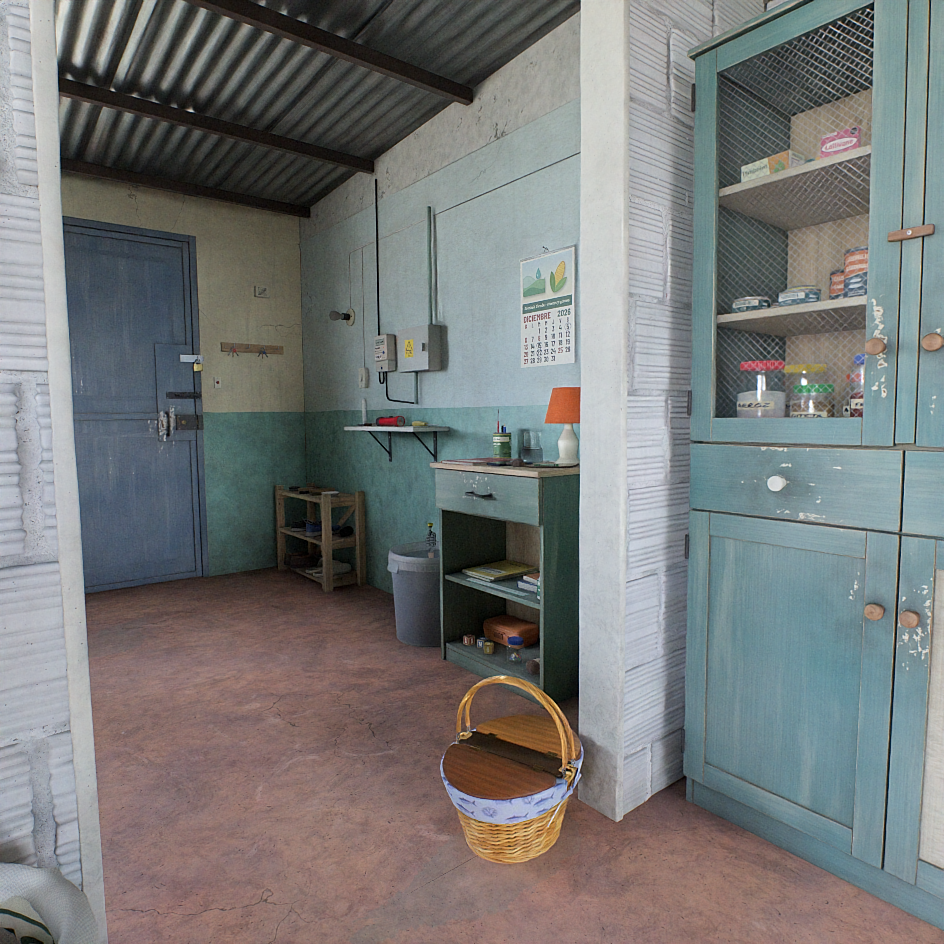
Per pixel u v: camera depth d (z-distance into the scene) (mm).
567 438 2232
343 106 2880
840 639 1281
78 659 799
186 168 3454
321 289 3981
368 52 2427
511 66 2552
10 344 743
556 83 2371
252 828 1511
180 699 2216
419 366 3040
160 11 2189
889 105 1154
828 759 1312
